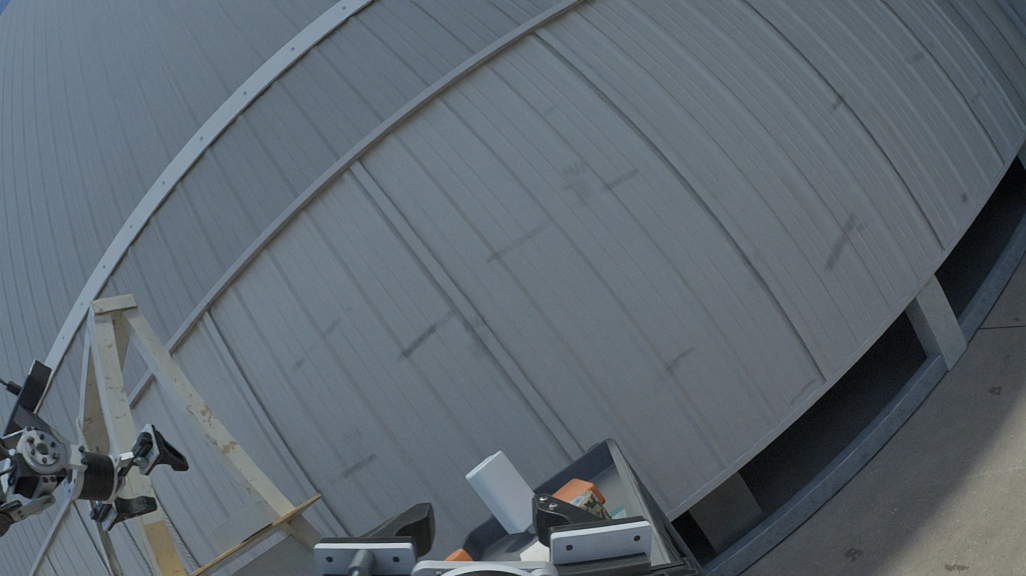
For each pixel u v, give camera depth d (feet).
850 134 4.033
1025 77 2.547
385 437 5.064
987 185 3.555
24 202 6.601
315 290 5.196
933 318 3.927
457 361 4.936
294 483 5.293
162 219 5.639
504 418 4.879
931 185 3.809
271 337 5.320
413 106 4.791
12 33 7.630
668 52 4.399
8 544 7.300
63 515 6.346
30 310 6.493
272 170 5.228
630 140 4.531
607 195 4.579
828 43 3.936
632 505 1.948
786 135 4.203
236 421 5.449
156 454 1.309
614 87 4.534
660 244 4.545
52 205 6.313
